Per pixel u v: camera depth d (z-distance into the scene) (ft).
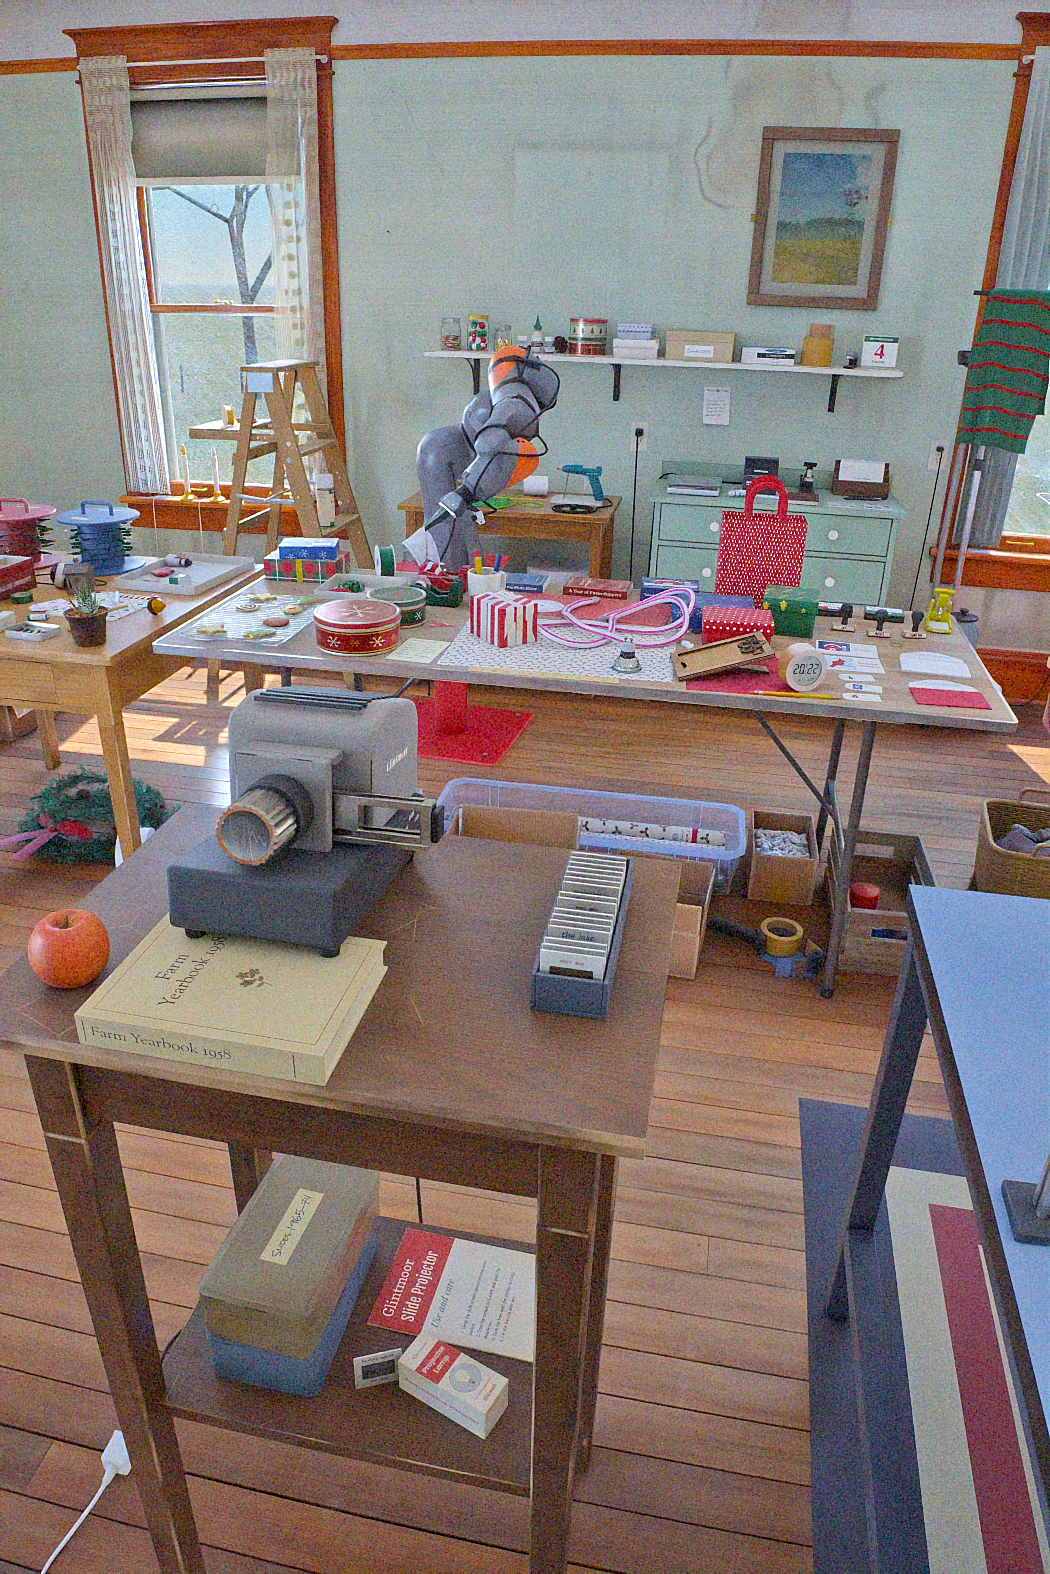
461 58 12.023
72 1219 3.054
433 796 10.899
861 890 8.515
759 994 7.971
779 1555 4.347
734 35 11.402
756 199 11.997
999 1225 2.794
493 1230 5.912
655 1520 4.478
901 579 13.564
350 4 11.994
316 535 12.997
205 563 9.991
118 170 13.064
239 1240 3.634
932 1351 5.229
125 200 13.251
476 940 3.071
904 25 11.044
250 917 2.768
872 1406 4.234
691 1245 5.844
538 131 12.201
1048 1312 2.545
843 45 11.186
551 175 12.377
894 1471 3.985
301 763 2.849
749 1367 5.163
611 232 12.516
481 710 12.986
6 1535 4.315
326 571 9.141
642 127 11.974
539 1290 2.777
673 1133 6.634
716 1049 7.383
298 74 12.242
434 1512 4.490
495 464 9.053
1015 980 3.820
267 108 12.714
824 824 9.453
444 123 12.356
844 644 7.966
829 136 11.569
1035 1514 4.479
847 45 11.178
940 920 4.181
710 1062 7.257
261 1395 3.558
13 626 7.973
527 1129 2.409
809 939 8.354
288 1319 3.362
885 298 12.231
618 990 2.869
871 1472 3.982
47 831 9.551
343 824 2.935
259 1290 3.452
